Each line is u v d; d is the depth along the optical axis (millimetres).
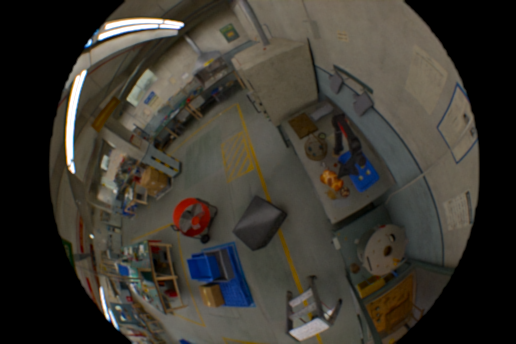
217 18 1944
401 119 493
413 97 313
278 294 1385
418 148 420
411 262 442
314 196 1810
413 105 341
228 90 4122
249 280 1623
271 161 2311
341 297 1034
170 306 1716
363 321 359
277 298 1356
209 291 1382
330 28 542
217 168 2761
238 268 1748
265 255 1724
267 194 2104
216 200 2448
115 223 4576
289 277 1461
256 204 1649
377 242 631
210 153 3056
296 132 1377
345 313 852
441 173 241
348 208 912
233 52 3098
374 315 321
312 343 678
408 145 511
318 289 1232
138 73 1727
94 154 2805
